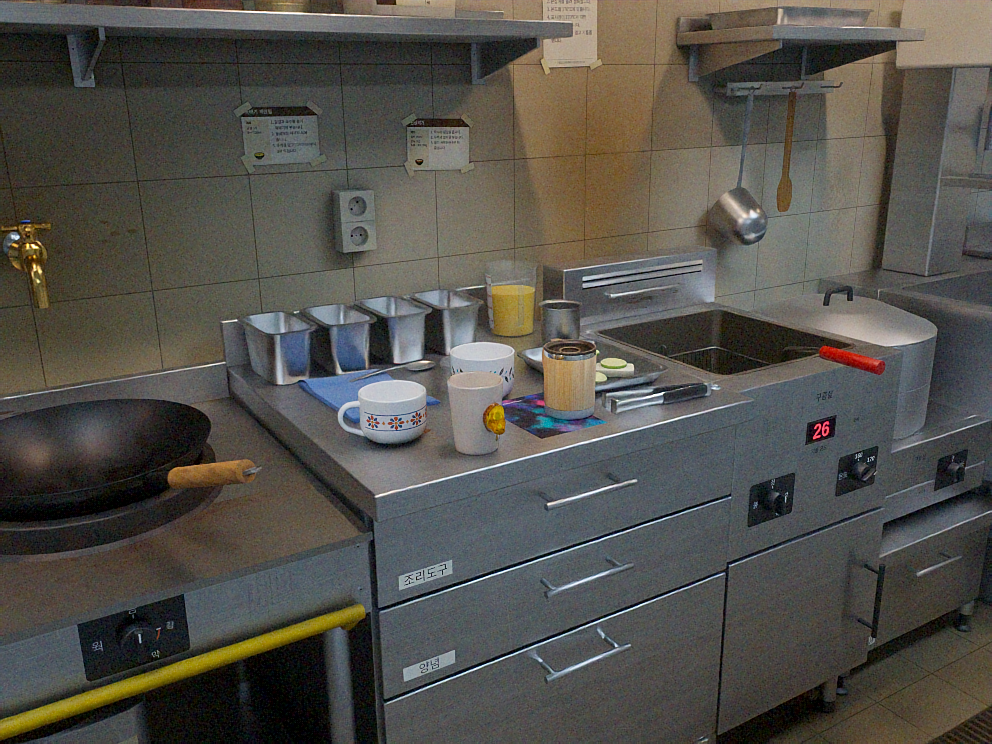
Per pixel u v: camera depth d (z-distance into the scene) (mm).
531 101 2016
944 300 2313
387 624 1276
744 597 1704
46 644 1032
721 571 1651
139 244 1658
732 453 1574
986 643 2299
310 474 1383
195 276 1725
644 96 2177
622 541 1485
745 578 1691
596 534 1449
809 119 2492
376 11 1584
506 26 1650
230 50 1657
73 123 1554
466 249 2023
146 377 1645
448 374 1673
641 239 2284
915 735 1980
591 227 2191
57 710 1033
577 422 1425
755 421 1601
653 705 1632
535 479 1315
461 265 2026
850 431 1756
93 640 1058
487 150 1988
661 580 1559
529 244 2108
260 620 1168
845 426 1743
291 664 1705
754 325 2048
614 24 2081
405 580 1272
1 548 1143
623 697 1583
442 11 1651
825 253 2668
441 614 1323
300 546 1166
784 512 1659
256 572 1128
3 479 1332
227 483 1059
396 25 1541
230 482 1052
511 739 1463
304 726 1698
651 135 2218
